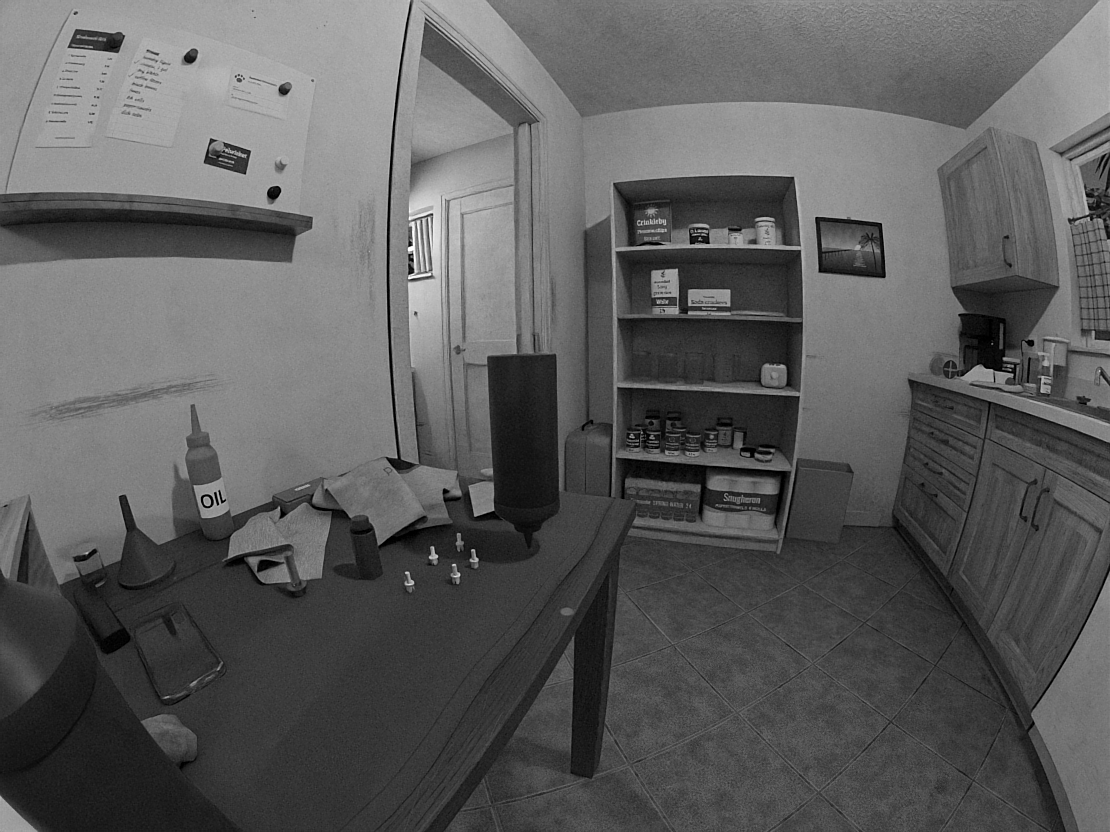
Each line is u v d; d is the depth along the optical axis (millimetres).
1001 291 1093
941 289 1397
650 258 1903
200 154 396
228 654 244
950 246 1285
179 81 304
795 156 1609
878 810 392
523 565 445
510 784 696
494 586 402
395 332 893
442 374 2758
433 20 792
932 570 1216
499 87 1207
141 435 392
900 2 523
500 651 304
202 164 406
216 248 478
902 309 1533
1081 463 389
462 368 2700
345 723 208
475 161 2374
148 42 214
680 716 881
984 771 295
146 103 270
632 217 2042
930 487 1308
